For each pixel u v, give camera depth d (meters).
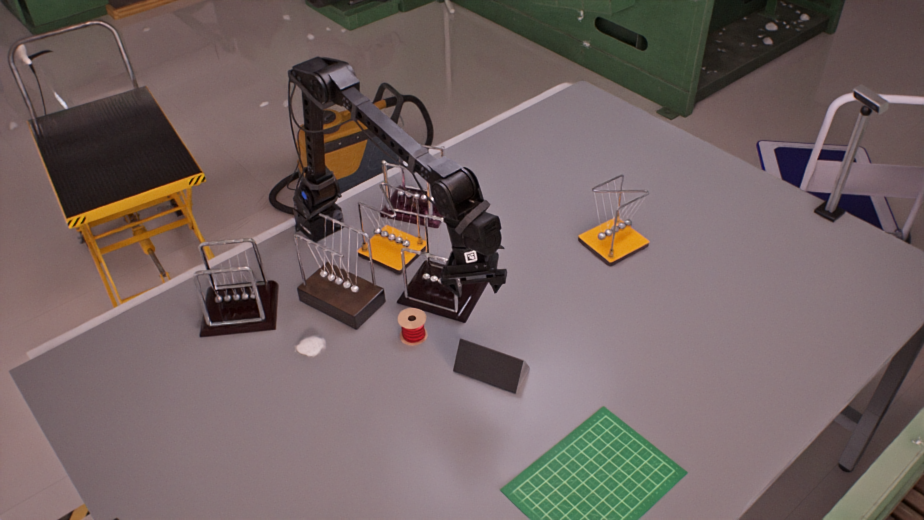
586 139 2.423
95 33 4.900
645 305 1.898
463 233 1.497
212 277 1.898
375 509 1.510
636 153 2.364
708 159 2.336
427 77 4.414
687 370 1.748
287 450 1.611
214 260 2.047
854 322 1.845
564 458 1.584
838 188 2.075
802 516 2.408
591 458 1.583
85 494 1.542
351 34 4.817
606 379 1.734
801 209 2.157
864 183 2.933
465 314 1.866
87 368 1.780
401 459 1.592
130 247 3.389
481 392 1.713
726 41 4.459
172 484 1.556
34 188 3.715
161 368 1.777
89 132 2.893
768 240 2.064
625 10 4.044
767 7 4.667
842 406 1.670
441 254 2.045
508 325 1.857
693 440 1.613
